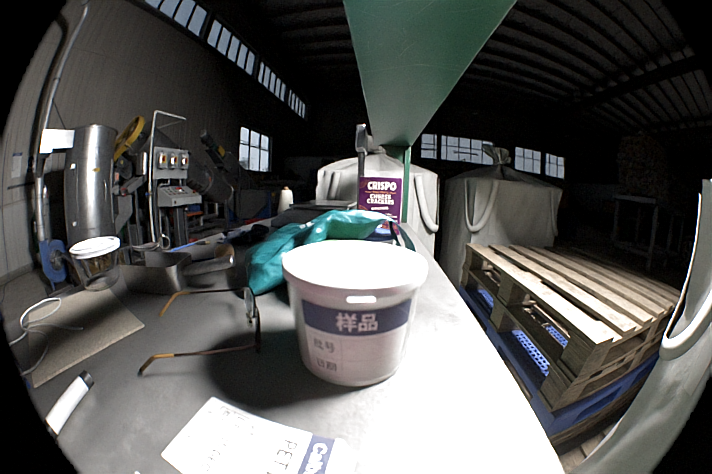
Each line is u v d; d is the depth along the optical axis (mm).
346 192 1577
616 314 402
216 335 222
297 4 6247
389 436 125
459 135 15540
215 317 258
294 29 7736
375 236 463
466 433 120
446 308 325
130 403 85
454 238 1880
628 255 3376
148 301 250
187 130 5166
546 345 547
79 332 109
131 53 2259
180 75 4213
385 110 609
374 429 132
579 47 5126
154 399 105
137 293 261
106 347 125
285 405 148
